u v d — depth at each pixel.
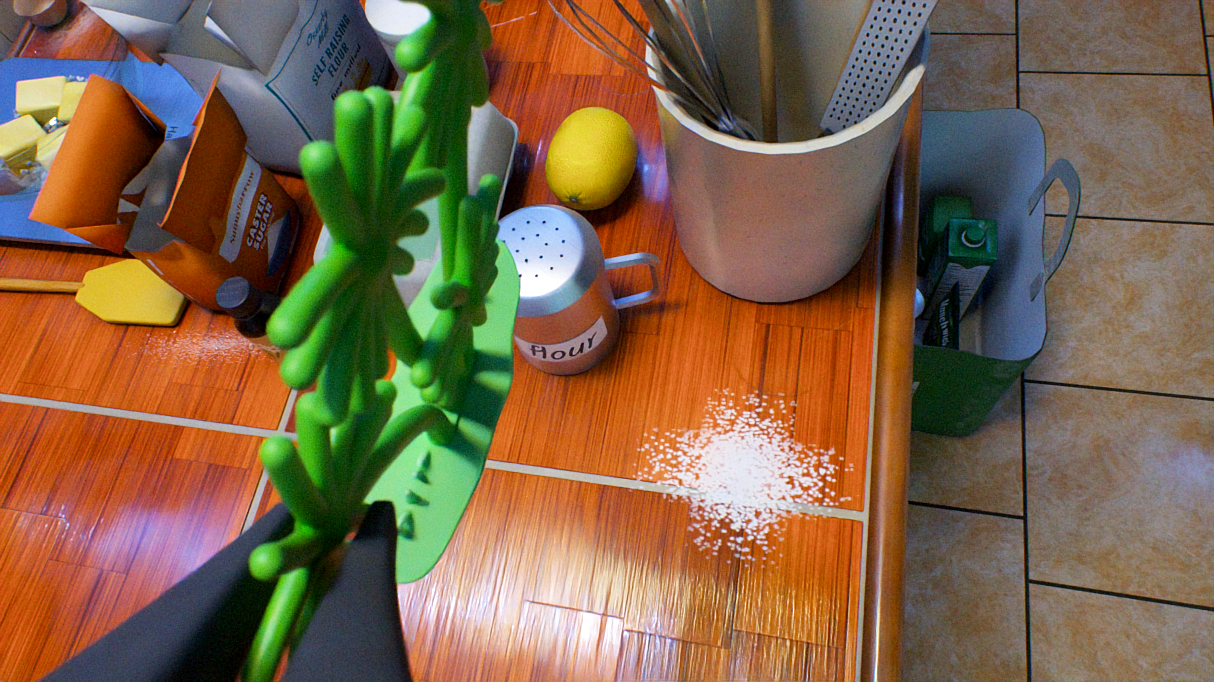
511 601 0.457
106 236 0.480
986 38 1.652
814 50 0.462
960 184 1.358
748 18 0.446
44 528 0.523
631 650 0.436
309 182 0.091
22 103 0.606
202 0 0.542
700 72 0.416
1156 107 1.527
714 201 0.419
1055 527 1.263
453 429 0.204
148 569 0.500
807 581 0.436
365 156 0.097
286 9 0.506
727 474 0.466
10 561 0.517
